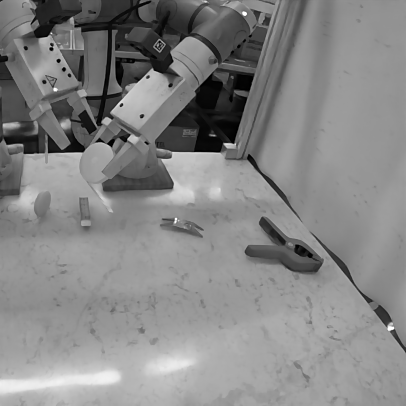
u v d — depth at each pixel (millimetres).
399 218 600
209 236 730
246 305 595
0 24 336
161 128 425
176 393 426
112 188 774
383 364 529
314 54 795
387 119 616
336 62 734
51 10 326
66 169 804
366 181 682
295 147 899
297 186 887
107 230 668
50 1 322
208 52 426
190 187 869
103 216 699
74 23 2302
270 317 583
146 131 411
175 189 845
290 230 817
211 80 3561
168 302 562
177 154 997
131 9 525
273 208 880
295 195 893
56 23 361
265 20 8895
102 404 383
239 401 435
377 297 663
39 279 524
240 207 848
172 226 728
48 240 602
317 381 484
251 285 639
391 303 639
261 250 682
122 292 554
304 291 655
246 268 675
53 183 746
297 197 884
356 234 723
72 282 541
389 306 643
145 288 574
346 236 746
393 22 556
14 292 485
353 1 652
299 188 876
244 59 2236
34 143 2232
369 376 503
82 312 499
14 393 355
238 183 942
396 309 623
